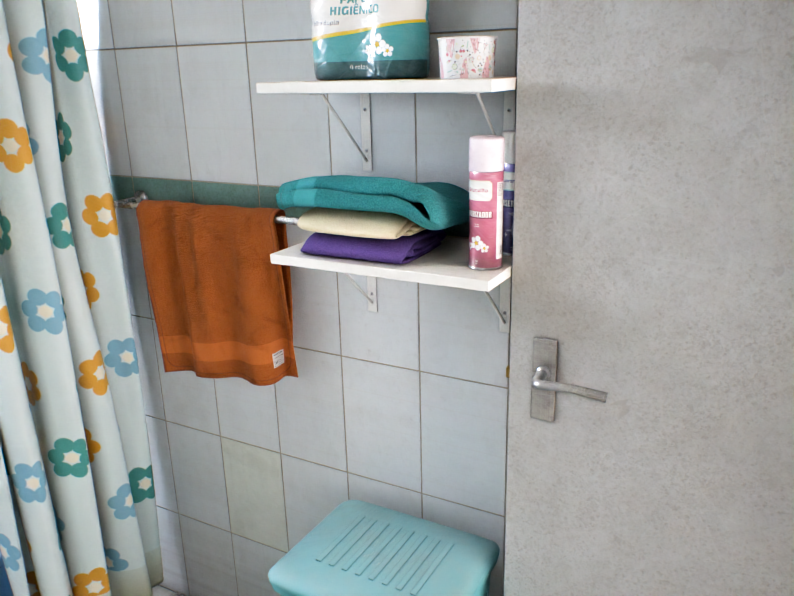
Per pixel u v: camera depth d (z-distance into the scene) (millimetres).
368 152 1443
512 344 1238
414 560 1413
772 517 1121
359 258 1249
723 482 1140
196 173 1688
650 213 1073
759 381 1072
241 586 2048
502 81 1064
